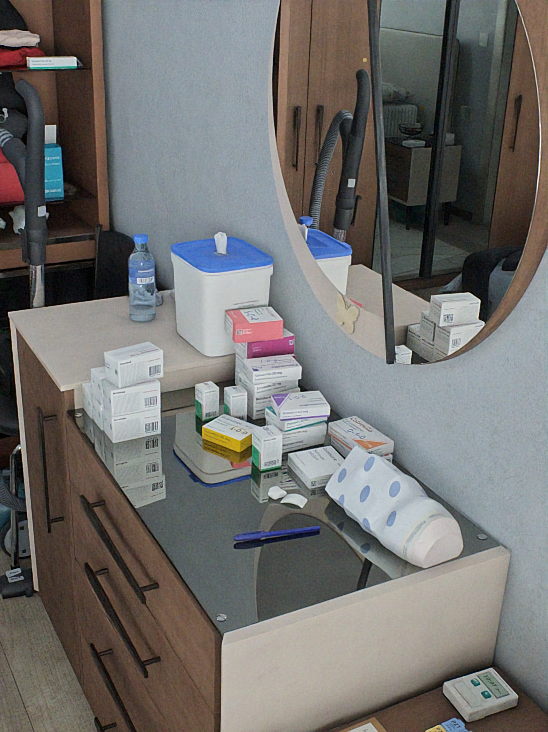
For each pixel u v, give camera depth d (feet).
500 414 4.683
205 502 5.063
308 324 6.326
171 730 5.019
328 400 6.251
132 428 5.654
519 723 4.545
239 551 4.662
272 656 4.198
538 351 4.362
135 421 5.645
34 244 6.846
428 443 5.289
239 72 6.623
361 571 4.543
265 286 6.369
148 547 4.831
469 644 4.863
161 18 7.725
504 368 4.598
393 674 4.659
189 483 5.237
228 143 6.975
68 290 9.650
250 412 5.983
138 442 5.648
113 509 5.330
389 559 4.640
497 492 4.806
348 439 5.497
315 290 6.022
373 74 4.989
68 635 7.139
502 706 4.595
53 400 6.249
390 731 4.473
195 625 4.357
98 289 9.590
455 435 5.049
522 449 4.577
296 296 6.413
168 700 4.974
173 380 6.300
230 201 7.111
